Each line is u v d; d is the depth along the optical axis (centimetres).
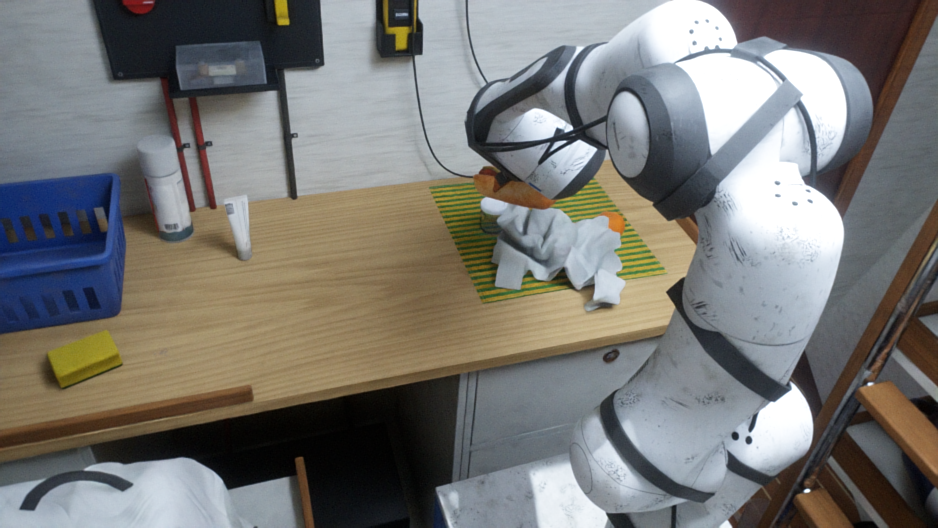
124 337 120.1
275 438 199.3
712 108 54.3
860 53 177.6
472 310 130.4
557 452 148.7
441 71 146.6
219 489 109.1
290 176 149.1
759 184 56.0
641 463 66.4
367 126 149.2
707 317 59.5
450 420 136.9
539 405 136.8
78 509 89.7
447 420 139.5
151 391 111.9
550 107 79.8
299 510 120.0
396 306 129.9
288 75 137.6
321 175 153.0
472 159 162.1
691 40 62.6
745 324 57.4
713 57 57.9
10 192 127.4
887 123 195.4
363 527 152.8
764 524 154.7
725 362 59.3
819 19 167.5
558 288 136.3
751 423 70.1
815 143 56.4
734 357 59.0
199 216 146.4
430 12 138.3
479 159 162.6
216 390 109.2
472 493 106.0
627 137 56.2
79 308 124.0
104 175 131.0
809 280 54.7
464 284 135.7
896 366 208.5
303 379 115.7
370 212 151.1
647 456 66.7
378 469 163.8
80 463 110.5
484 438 138.1
